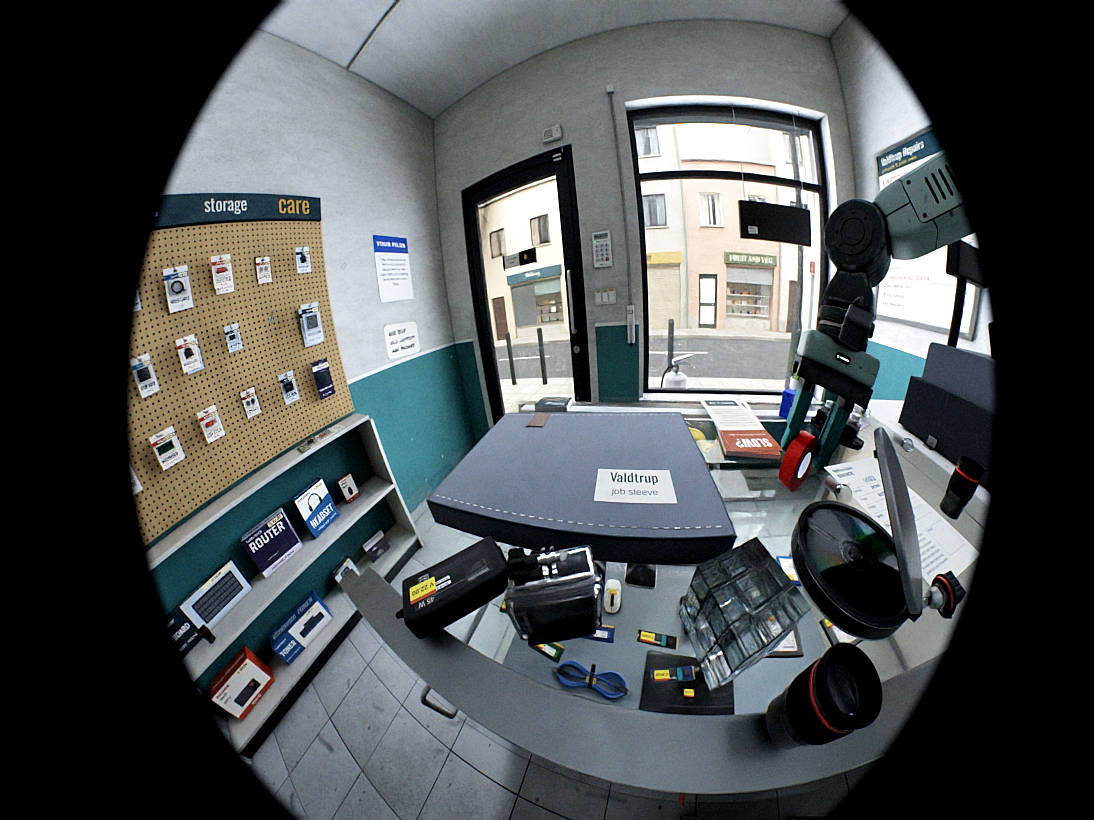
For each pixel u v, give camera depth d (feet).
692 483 0.731
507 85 3.461
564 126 3.610
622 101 3.077
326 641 1.820
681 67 2.381
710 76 2.261
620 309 4.664
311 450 2.283
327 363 2.820
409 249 4.508
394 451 4.476
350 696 1.485
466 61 2.777
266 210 1.385
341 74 1.591
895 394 1.695
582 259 4.562
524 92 3.466
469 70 3.039
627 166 3.601
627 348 4.883
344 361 3.297
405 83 2.709
